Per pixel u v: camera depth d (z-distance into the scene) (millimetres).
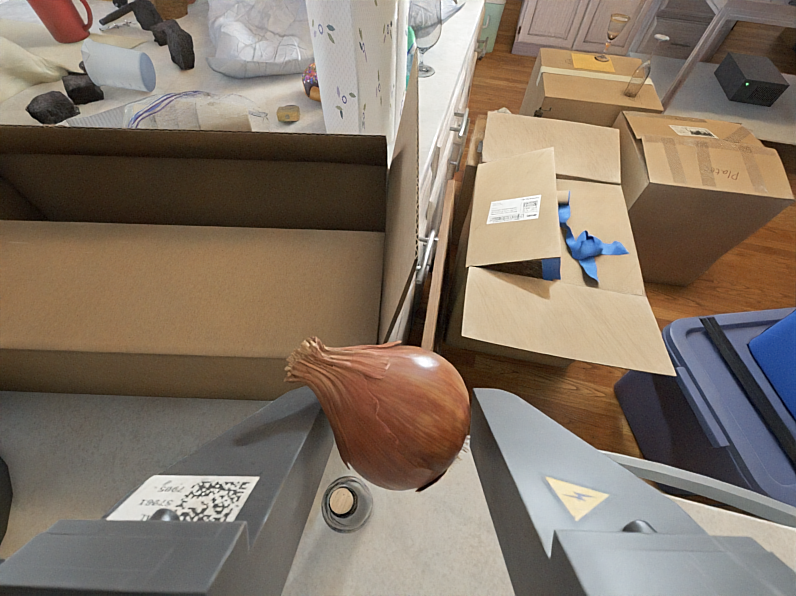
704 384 904
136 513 69
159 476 80
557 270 976
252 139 297
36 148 364
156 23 806
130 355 268
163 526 59
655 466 426
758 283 1628
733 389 917
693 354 951
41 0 734
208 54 791
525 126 1295
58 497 312
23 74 678
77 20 792
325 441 121
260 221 480
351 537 302
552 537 65
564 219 1087
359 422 103
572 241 1054
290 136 283
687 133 1308
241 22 743
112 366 289
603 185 1208
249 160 398
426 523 309
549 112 1547
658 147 1254
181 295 285
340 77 512
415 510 314
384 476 104
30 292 284
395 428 100
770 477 786
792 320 856
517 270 1160
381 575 288
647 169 1218
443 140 810
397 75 532
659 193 1223
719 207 1229
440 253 919
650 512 71
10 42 664
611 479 81
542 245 923
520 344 821
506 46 2972
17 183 429
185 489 76
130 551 54
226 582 53
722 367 951
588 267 990
